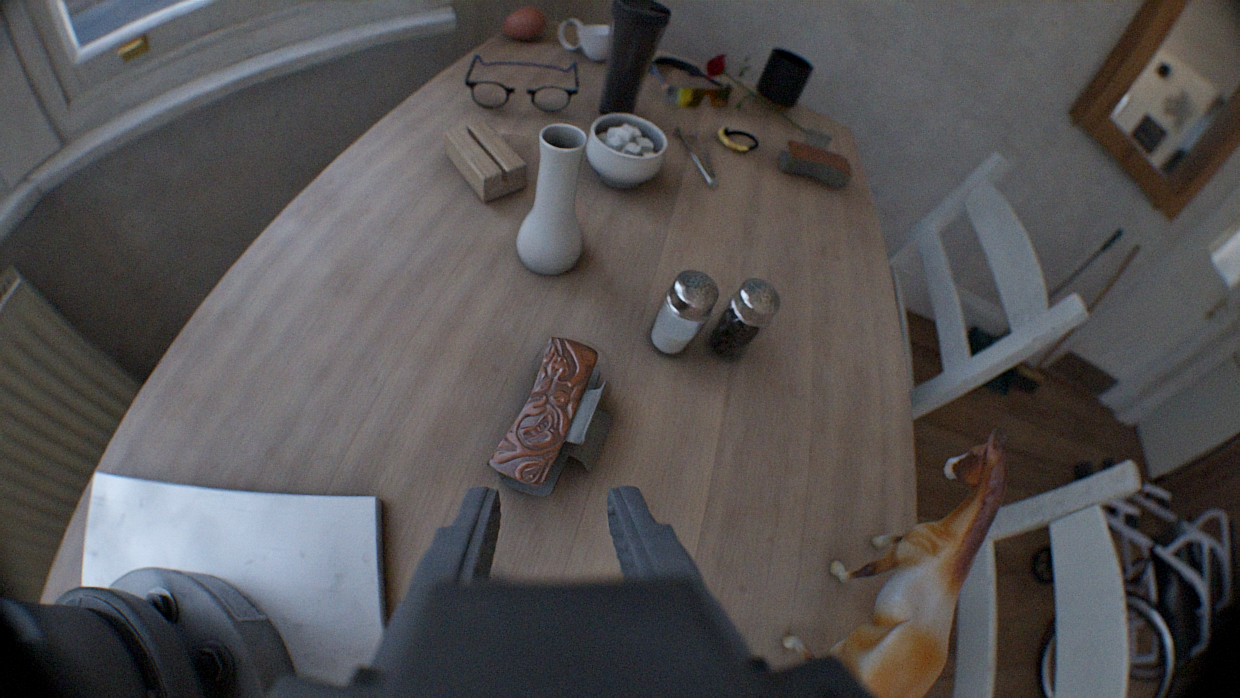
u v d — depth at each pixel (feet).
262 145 1.947
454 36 2.357
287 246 1.141
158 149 1.446
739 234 1.582
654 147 1.626
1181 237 2.730
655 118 1.962
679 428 1.085
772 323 1.359
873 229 1.837
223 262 2.201
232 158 1.846
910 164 3.910
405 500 0.837
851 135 2.430
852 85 3.539
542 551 0.842
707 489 1.000
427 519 0.825
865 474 1.094
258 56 1.563
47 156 0.888
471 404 1.009
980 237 1.824
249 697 0.376
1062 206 3.431
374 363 1.007
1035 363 5.212
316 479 0.803
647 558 0.322
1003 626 2.773
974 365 1.563
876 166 4.076
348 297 1.096
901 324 2.246
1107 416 5.124
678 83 2.260
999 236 1.688
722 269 1.454
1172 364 4.005
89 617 0.215
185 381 0.815
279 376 0.914
